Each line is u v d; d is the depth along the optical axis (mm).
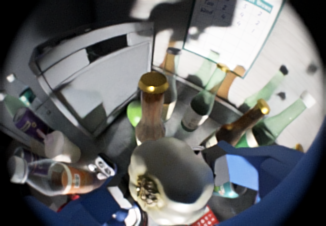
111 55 177
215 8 135
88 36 110
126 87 295
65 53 92
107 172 195
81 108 180
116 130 293
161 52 330
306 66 73
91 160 223
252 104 255
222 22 151
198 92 325
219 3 121
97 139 264
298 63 89
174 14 210
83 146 241
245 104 272
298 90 118
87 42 115
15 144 527
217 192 160
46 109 264
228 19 138
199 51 237
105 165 200
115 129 294
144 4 216
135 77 309
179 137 307
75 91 150
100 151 245
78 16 247
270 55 139
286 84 142
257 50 144
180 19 214
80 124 187
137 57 263
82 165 207
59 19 180
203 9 150
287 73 126
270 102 206
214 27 171
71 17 222
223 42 185
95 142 257
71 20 233
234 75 242
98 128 253
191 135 315
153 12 229
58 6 134
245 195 190
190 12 171
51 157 125
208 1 129
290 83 131
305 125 127
